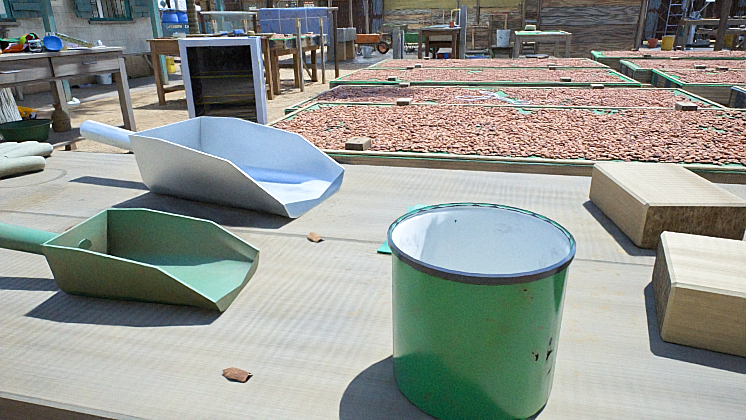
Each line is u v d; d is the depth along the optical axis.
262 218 0.486
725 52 6.668
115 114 5.763
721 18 9.940
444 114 2.537
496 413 0.227
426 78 4.526
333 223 0.470
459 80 4.403
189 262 0.387
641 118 2.346
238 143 0.603
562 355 0.281
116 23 9.201
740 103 3.407
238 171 0.469
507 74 4.706
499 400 0.224
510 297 0.205
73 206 0.529
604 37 10.446
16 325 0.320
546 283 0.210
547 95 3.468
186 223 0.385
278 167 0.588
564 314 0.319
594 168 0.501
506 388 0.223
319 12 8.432
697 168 1.612
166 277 0.316
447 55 8.787
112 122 5.296
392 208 0.505
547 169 1.720
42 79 3.146
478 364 0.217
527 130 2.154
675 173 0.466
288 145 0.579
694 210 0.392
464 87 3.962
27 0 7.356
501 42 11.589
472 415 0.228
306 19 8.525
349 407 0.246
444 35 8.861
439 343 0.221
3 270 0.392
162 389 0.261
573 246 0.224
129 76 9.438
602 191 0.480
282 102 6.371
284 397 0.254
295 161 0.578
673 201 0.396
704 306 0.274
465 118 2.438
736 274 0.284
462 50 9.177
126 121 3.920
